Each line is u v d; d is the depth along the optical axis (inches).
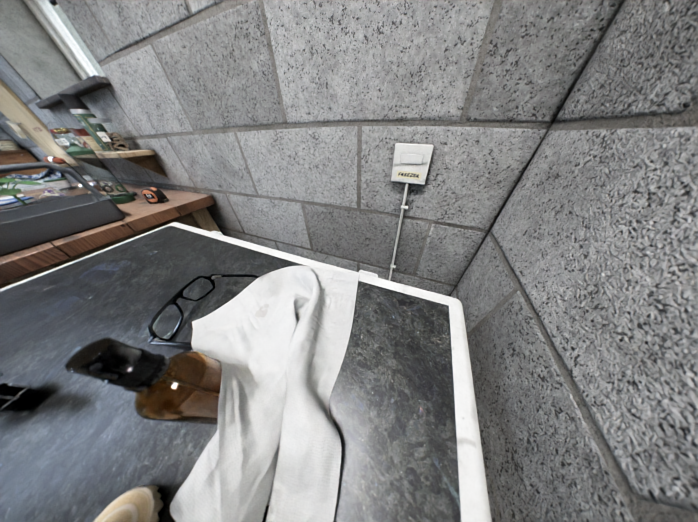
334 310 11.04
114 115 25.34
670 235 4.34
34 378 7.45
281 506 4.63
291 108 15.33
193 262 15.07
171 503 4.71
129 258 15.59
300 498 4.71
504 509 7.01
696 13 4.52
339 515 4.81
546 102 9.58
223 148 21.41
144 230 23.01
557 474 5.53
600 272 5.88
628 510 3.88
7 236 14.06
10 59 27.75
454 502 4.98
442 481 5.33
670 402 3.70
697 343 3.55
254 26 12.35
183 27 14.07
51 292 11.98
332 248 25.76
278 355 8.26
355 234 22.38
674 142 4.59
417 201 16.67
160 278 13.34
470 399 7.21
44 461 5.42
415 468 5.59
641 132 5.43
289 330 9.26
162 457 5.67
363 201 18.92
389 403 7.13
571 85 8.84
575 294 6.60
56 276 13.46
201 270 14.17
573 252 7.09
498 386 9.58
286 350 8.38
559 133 9.25
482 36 8.96
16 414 6.39
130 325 9.89
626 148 5.81
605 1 6.96
